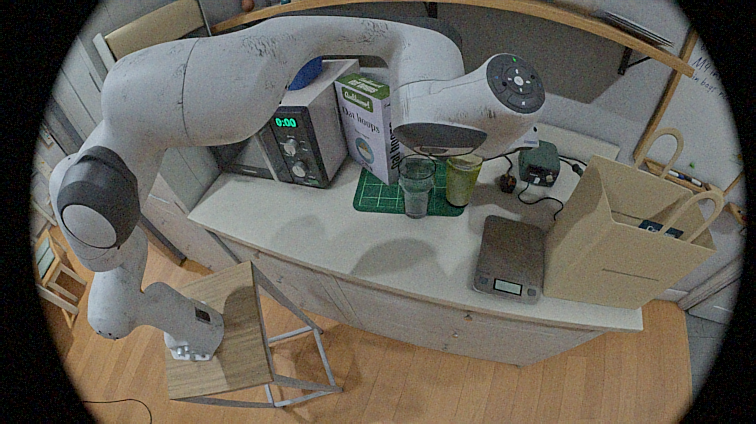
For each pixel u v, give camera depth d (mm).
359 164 831
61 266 1261
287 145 627
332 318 1321
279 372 1238
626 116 608
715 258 759
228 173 871
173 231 1164
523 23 554
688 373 812
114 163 149
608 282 412
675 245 274
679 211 232
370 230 674
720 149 442
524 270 551
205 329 544
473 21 604
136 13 355
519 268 555
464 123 263
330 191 768
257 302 675
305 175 735
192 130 181
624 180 400
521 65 221
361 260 622
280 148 676
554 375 1101
